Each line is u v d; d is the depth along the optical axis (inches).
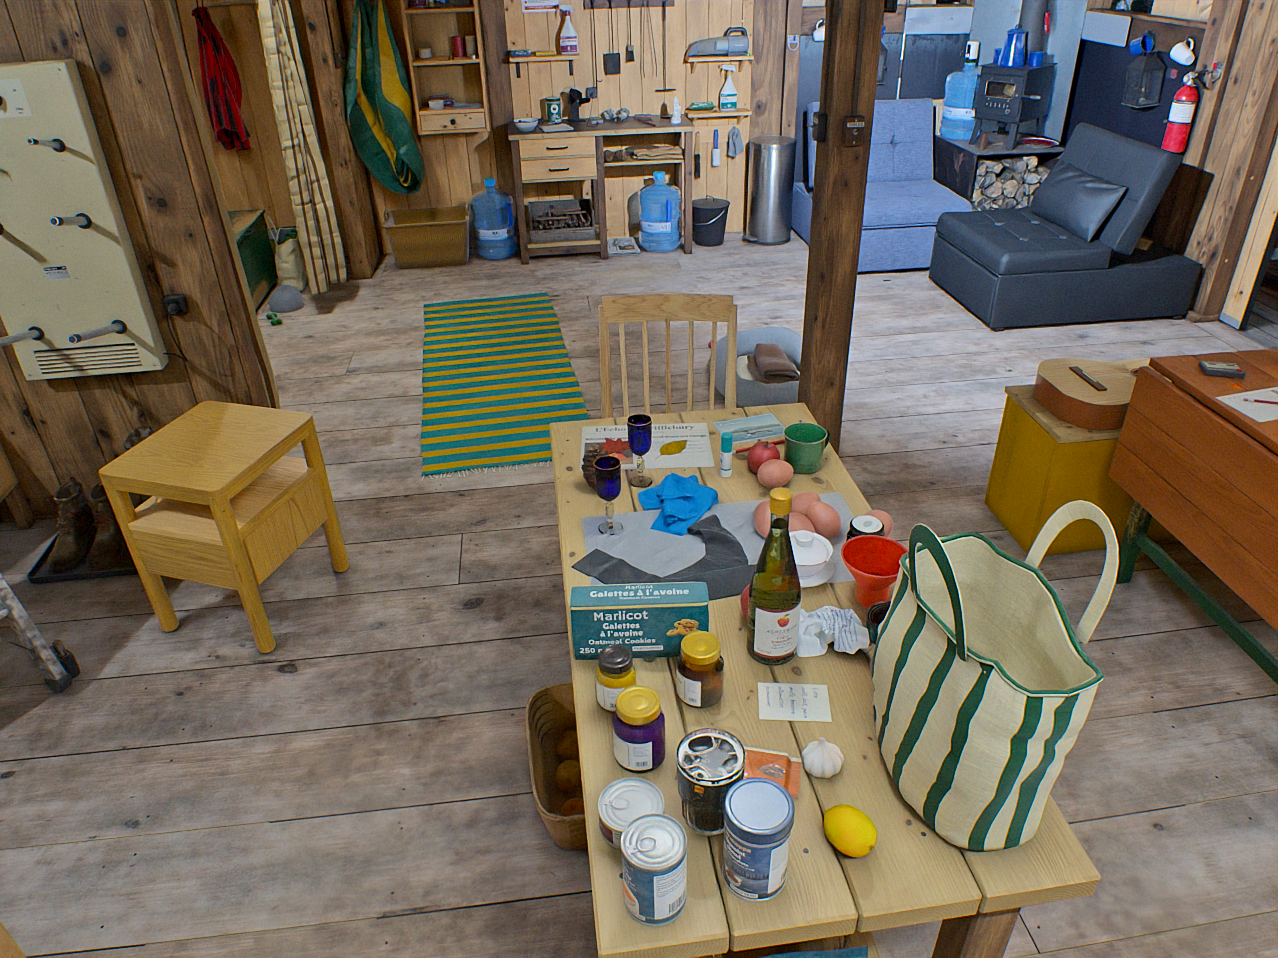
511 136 201.99
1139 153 168.45
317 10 181.42
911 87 228.34
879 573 59.80
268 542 98.63
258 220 198.13
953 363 164.59
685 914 40.91
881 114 214.24
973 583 47.24
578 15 206.03
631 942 39.80
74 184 100.87
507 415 149.91
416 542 119.57
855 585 61.21
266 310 195.95
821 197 115.47
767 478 70.65
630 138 222.23
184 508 98.61
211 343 115.97
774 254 221.44
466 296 200.27
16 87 94.85
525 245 216.17
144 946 71.50
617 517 68.85
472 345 175.69
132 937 72.17
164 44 97.73
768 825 39.07
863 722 50.65
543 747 88.53
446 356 171.47
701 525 66.85
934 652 41.85
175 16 114.35
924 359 166.32
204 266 110.69
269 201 218.36
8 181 99.67
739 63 215.04
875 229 200.82
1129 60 197.75
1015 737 38.09
